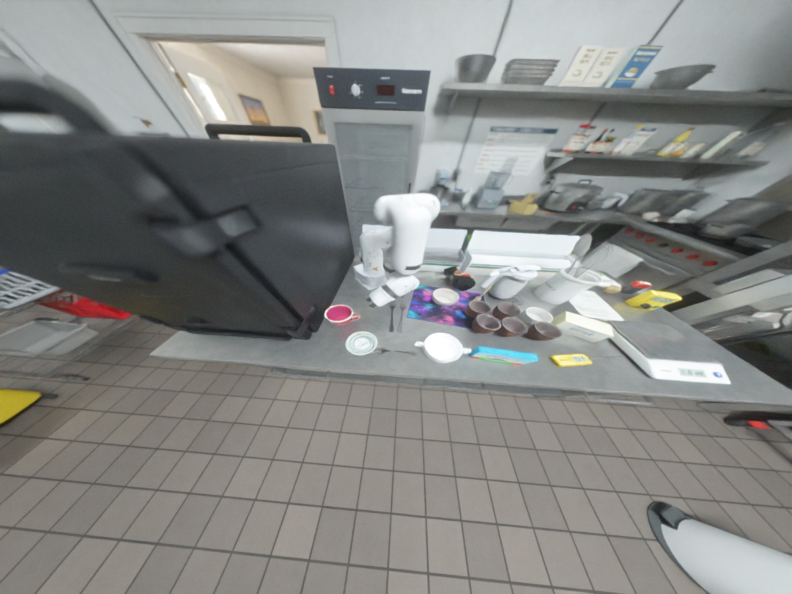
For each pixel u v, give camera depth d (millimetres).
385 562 676
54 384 1117
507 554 698
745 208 1283
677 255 1328
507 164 1729
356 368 467
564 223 2215
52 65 1390
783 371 1116
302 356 489
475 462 901
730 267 1052
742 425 1007
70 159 131
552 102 1370
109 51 1311
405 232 340
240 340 521
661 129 1453
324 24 1147
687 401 1160
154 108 1564
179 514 747
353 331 560
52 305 1133
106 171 137
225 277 254
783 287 496
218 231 213
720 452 963
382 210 367
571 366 491
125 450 894
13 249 231
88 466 847
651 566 688
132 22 1192
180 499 778
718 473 898
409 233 339
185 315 400
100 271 247
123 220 177
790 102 1171
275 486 816
